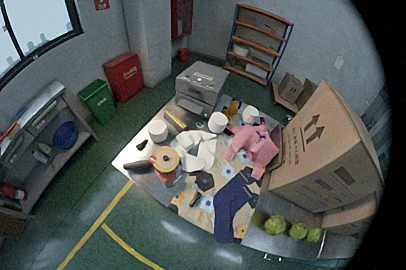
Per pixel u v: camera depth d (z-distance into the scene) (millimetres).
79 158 1196
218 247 667
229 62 2450
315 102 241
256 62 1796
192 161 494
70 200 896
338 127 115
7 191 408
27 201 621
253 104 1675
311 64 1131
